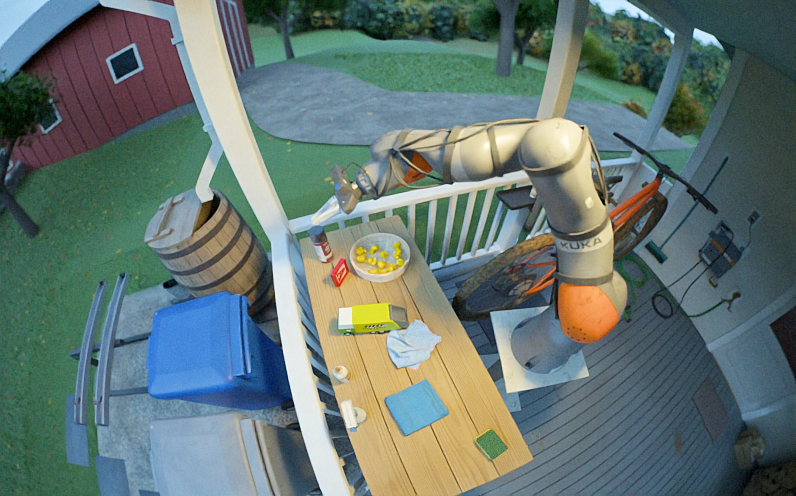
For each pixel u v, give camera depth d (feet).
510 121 1.598
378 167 2.195
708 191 4.151
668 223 5.776
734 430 2.547
